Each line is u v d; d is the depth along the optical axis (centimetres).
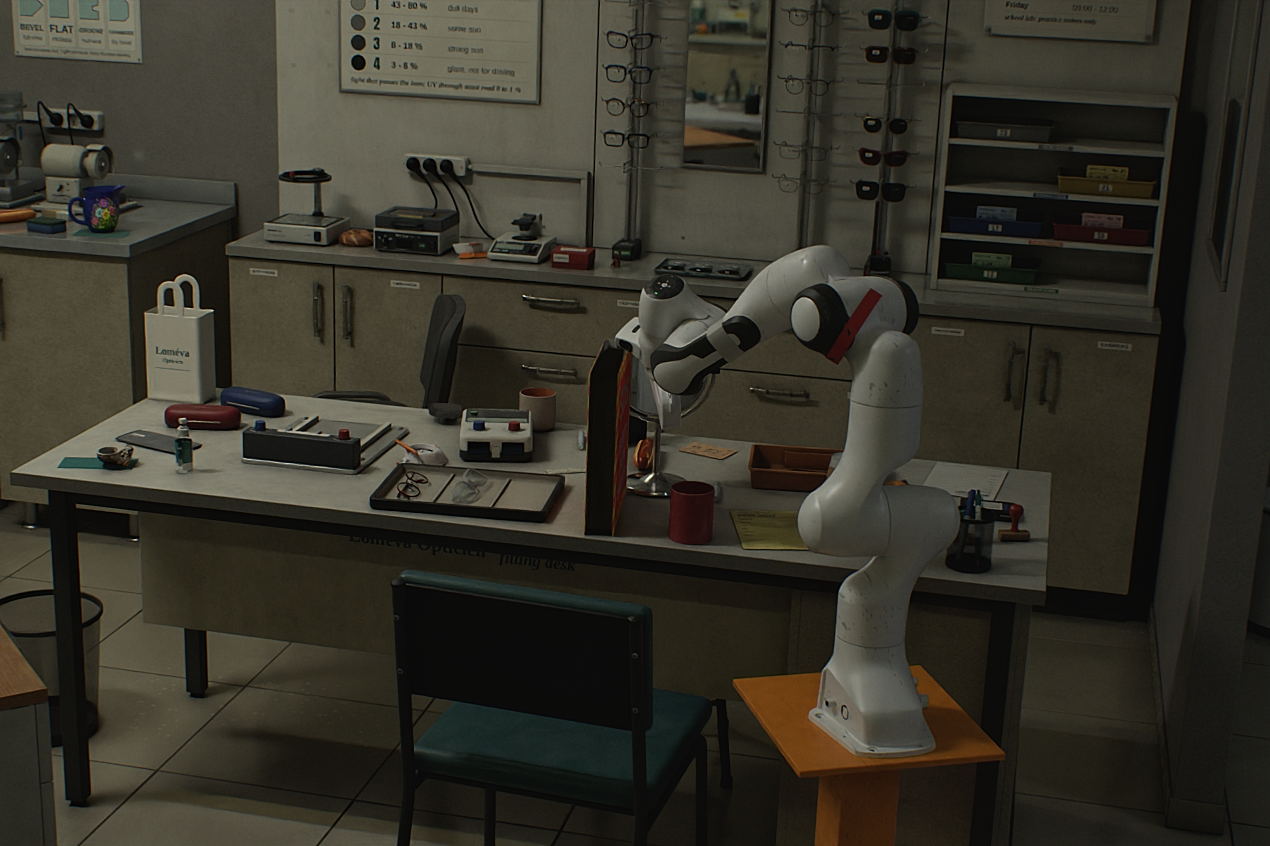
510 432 381.1
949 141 492.5
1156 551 508.7
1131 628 501.8
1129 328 476.8
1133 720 446.2
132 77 567.5
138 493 357.9
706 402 510.6
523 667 296.2
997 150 510.1
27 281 518.5
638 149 528.3
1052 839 389.0
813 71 509.5
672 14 520.8
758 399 506.8
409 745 307.8
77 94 573.4
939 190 496.4
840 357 281.8
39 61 573.3
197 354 409.1
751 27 515.3
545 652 293.7
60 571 372.9
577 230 544.5
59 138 578.9
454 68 539.0
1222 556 377.6
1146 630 500.8
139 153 573.9
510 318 517.3
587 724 322.8
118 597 498.3
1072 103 502.1
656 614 377.7
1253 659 484.4
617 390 331.4
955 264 501.9
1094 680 468.0
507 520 346.2
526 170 540.4
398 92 545.0
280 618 398.7
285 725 428.0
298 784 400.9
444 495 356.9
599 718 295.8
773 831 388.2
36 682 263.6
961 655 342.5
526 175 543.5
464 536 344.1
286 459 371.6
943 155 493.6
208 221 551.7
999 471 384.9
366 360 531.1
